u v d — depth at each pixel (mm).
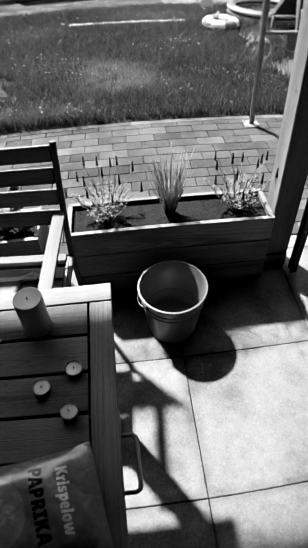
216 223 1727
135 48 4364
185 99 3426
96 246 1739
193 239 1780
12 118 3099
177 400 1626
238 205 1798
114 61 4079
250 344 1802
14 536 599
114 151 2907
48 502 637
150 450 1488
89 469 704
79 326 963
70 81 3851
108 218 1771
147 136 3050
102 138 3042
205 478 1420
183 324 1680
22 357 906
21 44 4536
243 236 1803
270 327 1861
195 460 1460
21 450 761
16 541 595
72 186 2622
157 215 1790
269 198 1900
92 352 915
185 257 1857
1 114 3156
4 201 1414
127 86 3529
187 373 1710
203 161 2803
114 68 3952
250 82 3637
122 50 4388
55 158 1328
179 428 1546
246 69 4005
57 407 824
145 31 4741
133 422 1565
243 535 1278
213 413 1586
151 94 3449
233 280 2058
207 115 3263
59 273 1491
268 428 1537
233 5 5369
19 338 940
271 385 1663
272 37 4592
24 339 941
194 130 3108
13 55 4299
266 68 3985
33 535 607
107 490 712
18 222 1469
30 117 3066
